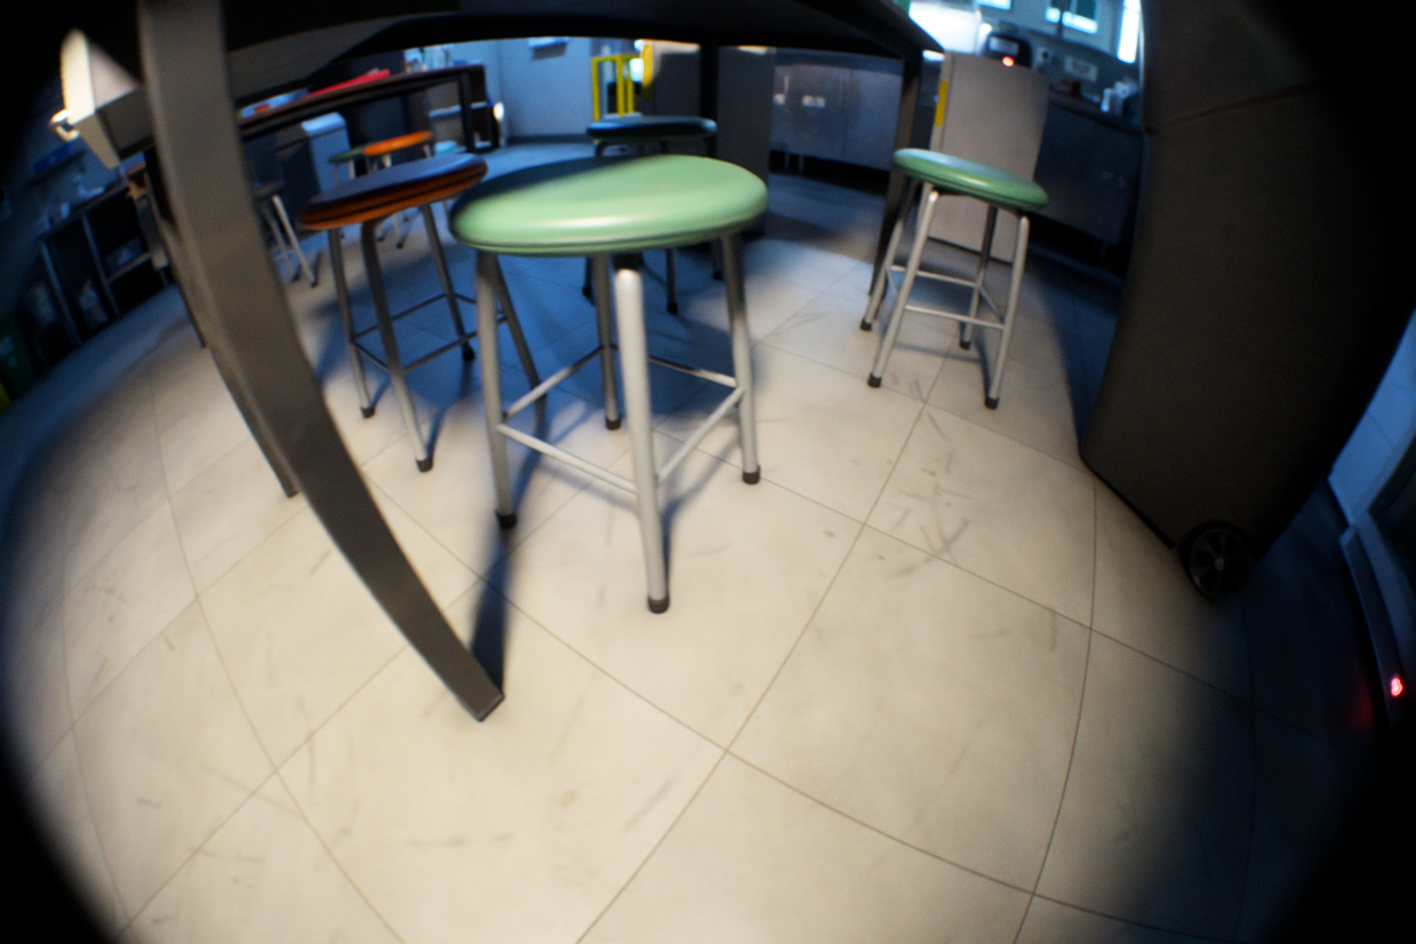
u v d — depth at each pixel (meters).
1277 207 0.324
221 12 0.094
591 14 0.759
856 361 1.107
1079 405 1.027
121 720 0.379
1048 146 1.987
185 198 0.132
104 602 0.517
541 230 0.350
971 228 1.821
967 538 0.725
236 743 0.424
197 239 0.146
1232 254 0.431
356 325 1.281
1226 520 0.543
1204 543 0.601
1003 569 0.678
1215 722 0.433
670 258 1.182
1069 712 0.499
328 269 1.750
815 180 2.811
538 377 0.958
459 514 0.747
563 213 0.349
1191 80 0.356
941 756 0.482
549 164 0.522
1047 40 1.881
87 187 1.448
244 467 0.815
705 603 0.645
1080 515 0.758
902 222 0.995
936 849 0.402
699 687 0.558
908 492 0.799
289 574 0.635
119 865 0.221
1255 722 0.408
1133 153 1.696
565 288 1.394
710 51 1.180
